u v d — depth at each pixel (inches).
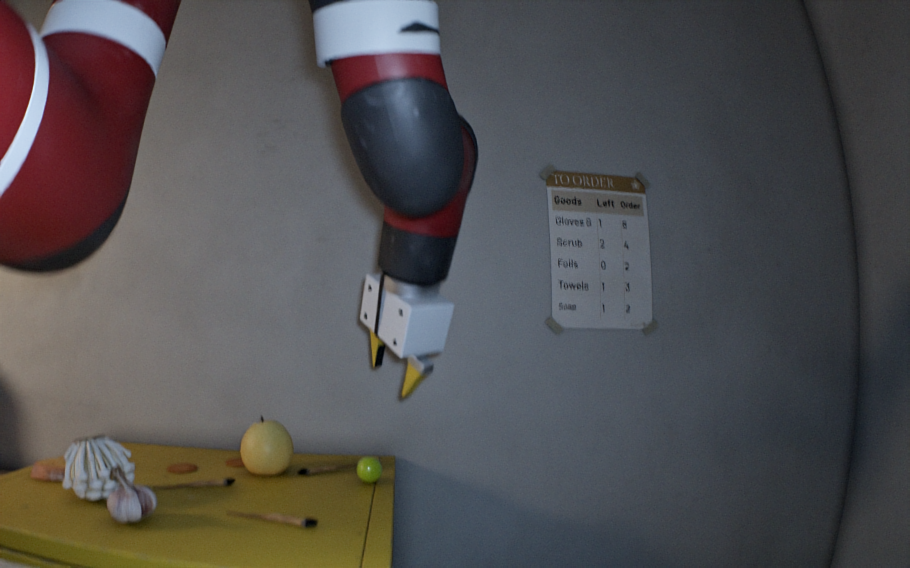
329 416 32.73
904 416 22.08
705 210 28.97
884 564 21.94
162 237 33.70
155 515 19.57
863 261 26.30
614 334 30.27
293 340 32.82
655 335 29.89
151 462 28.70
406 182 12.44
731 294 28.97
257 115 32.56
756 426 28.99
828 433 27.99
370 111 11.34
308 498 22.94
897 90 19.19
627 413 30.34
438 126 11.44
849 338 27.43
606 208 29.90
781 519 28.78
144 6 10.73
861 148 24.46
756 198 28.29
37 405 35.61
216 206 33.13
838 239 27.23
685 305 29.51
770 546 28.94
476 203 31.07
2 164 6.54
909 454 21.25
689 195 29.09
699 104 28.53
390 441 32.32
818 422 28.12
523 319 31.01
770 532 28.94
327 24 10.46
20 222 8.15
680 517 30.00
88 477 20.93
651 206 29.54
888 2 17.20
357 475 27.17
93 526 17.59
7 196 7.19
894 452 22.81
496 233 30.99
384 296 20.07
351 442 32.63
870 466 25.28
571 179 30.14
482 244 31.14
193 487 24.04
